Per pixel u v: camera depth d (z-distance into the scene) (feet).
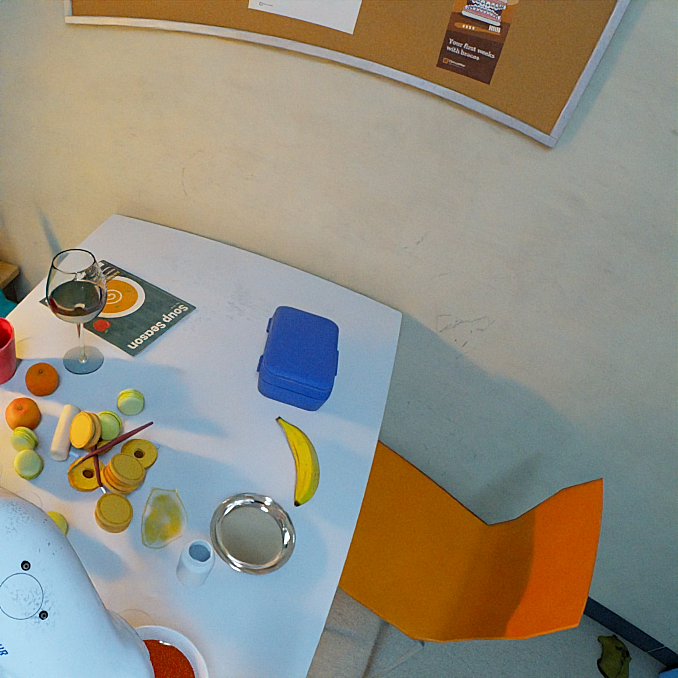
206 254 3.345
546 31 1.119
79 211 3.846
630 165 1.354
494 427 3.420
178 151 2.945
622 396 2.401
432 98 1.796
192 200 3.269
